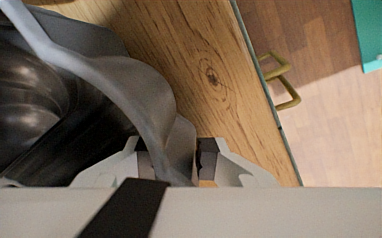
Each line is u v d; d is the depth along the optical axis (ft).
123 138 0.570
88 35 0.293
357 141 2.952
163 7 0.420
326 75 2.611
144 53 0.489
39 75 0.601
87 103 0.558
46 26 0.223
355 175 3.257
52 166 0.414
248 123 0.507
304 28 2.413
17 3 0.186
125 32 0.474
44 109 0.667
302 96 2.841
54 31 0.232
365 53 2.336
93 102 0.556
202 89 0.494
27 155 0.417
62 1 0.480
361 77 2.508
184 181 0.249
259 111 0.481
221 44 0.425
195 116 0.544
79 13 0.483
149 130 0.211
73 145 0.459
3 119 0.654
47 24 0.226
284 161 0.536
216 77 0.467
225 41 0.420
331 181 3.453
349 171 3.250
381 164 3.030
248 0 2.429
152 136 0.214
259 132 0.512
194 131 0.424
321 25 2.349
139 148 0.270
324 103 2.804
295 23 2.413
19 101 0.639
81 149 0.470
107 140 0.524
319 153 3.237
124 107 0.201
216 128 0.544
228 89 0.474
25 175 0.383
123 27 0.469
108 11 0.459
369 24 2.190
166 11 0.422
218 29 0.411
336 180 3.413
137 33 0.467
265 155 0.544
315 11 2.297
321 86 2.699
